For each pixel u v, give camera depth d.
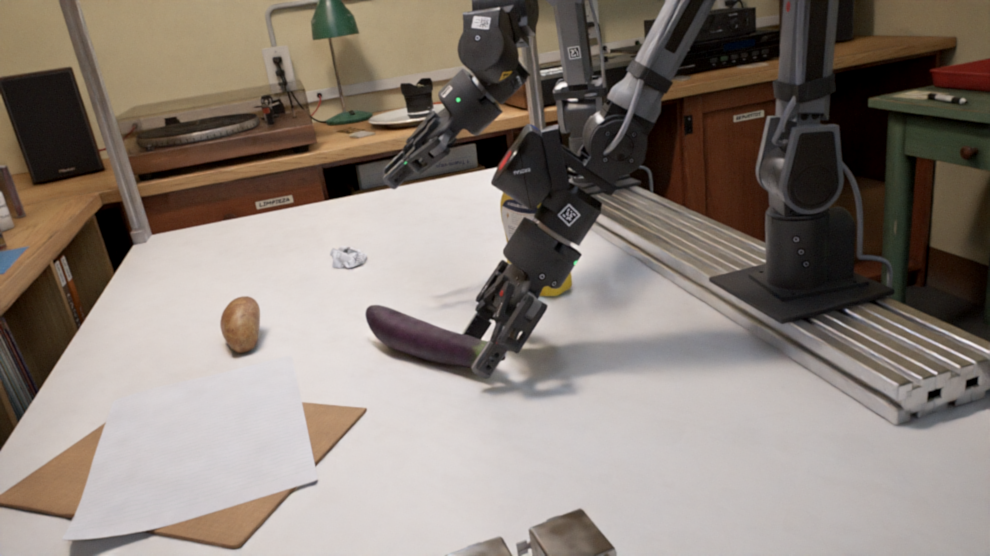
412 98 1.951
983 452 0.585
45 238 1.309
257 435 0.749
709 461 0.621
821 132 0.722
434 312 1.000
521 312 0.739
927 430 0.621
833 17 0.703
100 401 0.882
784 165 0.741
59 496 0.691
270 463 0.699
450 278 1.114
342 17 2.056
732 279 0.854
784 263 0.789
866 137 2.587
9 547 0.638
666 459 0.631
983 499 0.537
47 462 0.756
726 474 0.602
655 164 2.250
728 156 2.128
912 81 2.344
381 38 2.293
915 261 2.496
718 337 0.825
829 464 0.597
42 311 1.350
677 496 0.585
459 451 0.684
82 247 1.662
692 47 2.144
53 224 1.410
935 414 0.640
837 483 0.574
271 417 0.779
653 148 2.239
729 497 0.576
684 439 0.655
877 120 2.521
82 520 0.644
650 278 1.010
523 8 0.897
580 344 0.854
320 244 1.375
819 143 0.725
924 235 2.438
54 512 0.670
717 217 2.180
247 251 1.397
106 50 2.096
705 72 2.182
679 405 0.707
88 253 1.669
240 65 2.205
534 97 1.729
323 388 0.837
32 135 1.838
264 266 1.295
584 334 0.877
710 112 2.069
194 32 2.144
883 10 2.440
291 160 1.766
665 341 0.833
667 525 0.556
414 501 0.624
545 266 0.764
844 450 0.611
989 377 0.645
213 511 0.640
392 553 0.568
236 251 1.407
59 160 1.880
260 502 0.644
